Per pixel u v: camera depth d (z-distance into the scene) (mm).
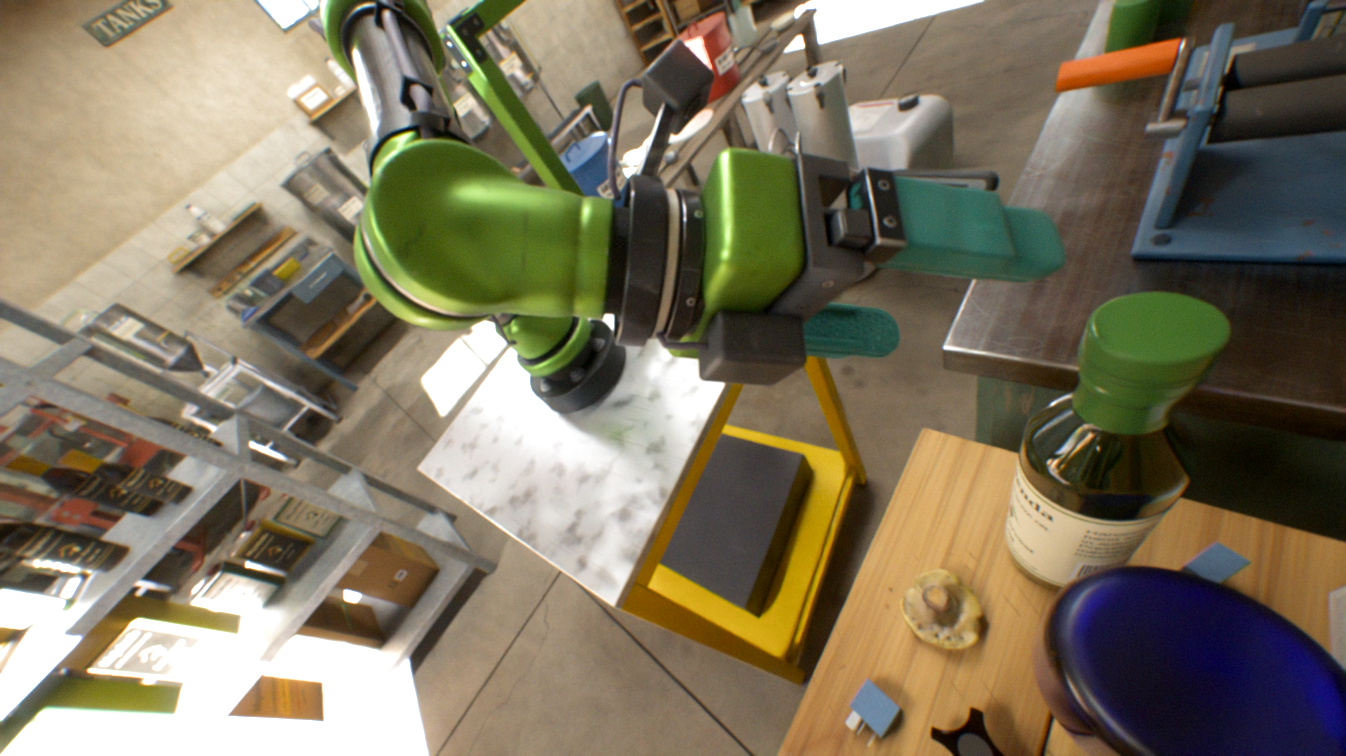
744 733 1006
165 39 2964
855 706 333
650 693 1153
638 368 686
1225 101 323
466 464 754
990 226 152
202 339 3102
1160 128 350
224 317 3457
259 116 3349
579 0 4863
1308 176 353
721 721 1042
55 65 2698
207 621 1295
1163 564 311
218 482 1068
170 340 2871
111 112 2878
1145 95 492
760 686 1046
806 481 1116
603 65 5236
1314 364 292
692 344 174
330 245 3818
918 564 380
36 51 2643
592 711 1196
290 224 3607
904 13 2897
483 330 3094
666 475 534
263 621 1308
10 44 2579
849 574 1097
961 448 419
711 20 2304
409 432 2703
